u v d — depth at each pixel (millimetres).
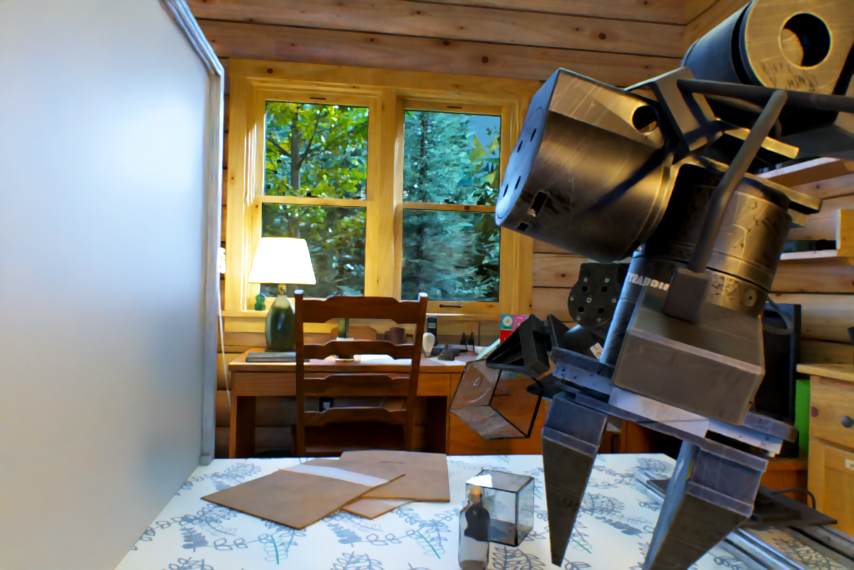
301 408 2100
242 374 2329
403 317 2095
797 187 2397
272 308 2717
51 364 563
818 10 266
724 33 281
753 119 292
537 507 976
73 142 596
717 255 260
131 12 744
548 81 274
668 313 206
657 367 197
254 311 2895
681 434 250
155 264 862
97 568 682
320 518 901
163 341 909
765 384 2298
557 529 299
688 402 196
